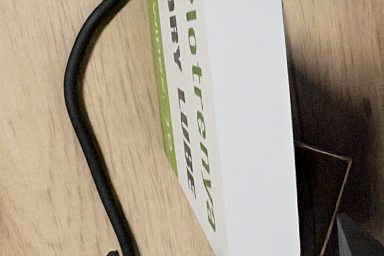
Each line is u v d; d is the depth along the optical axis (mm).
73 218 245
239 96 103
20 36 228
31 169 239
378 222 272
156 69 226
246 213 107
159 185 249
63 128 238
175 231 254
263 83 103
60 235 246
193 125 135
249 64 102
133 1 233
